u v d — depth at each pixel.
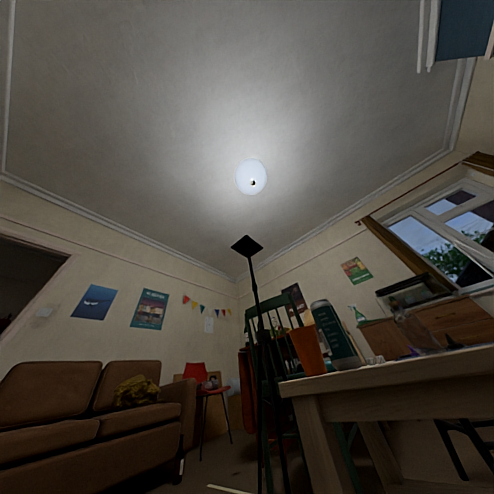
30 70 1.328
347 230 2.859
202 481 1.016
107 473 0.895
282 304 0.979
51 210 2.024
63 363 1.299
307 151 2.115
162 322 2.334
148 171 2.028
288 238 3.374
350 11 1.330
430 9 1.358
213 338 2.859
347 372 0.316
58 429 0.859
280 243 3.461
